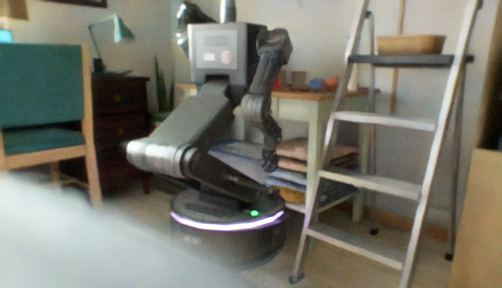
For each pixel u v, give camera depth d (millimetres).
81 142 1958
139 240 123
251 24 1471
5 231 129
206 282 98
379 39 1486
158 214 2209
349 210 2244
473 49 1700
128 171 2396
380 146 2063
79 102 1894
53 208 152
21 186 180
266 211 1609
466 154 1787
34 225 134
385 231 2019
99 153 2236
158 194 2530
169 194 2531
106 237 126
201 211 1601
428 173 1289
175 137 1363
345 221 2135
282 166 1983
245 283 96
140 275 101
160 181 2795
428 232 1952
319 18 2185
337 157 1890
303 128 2387
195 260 108
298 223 2101
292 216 2193
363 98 1932
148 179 2511
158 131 1421
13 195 167
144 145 1351
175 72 3176
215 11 2740
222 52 1518
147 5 2936
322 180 1568
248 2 2519
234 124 2804
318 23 2194
